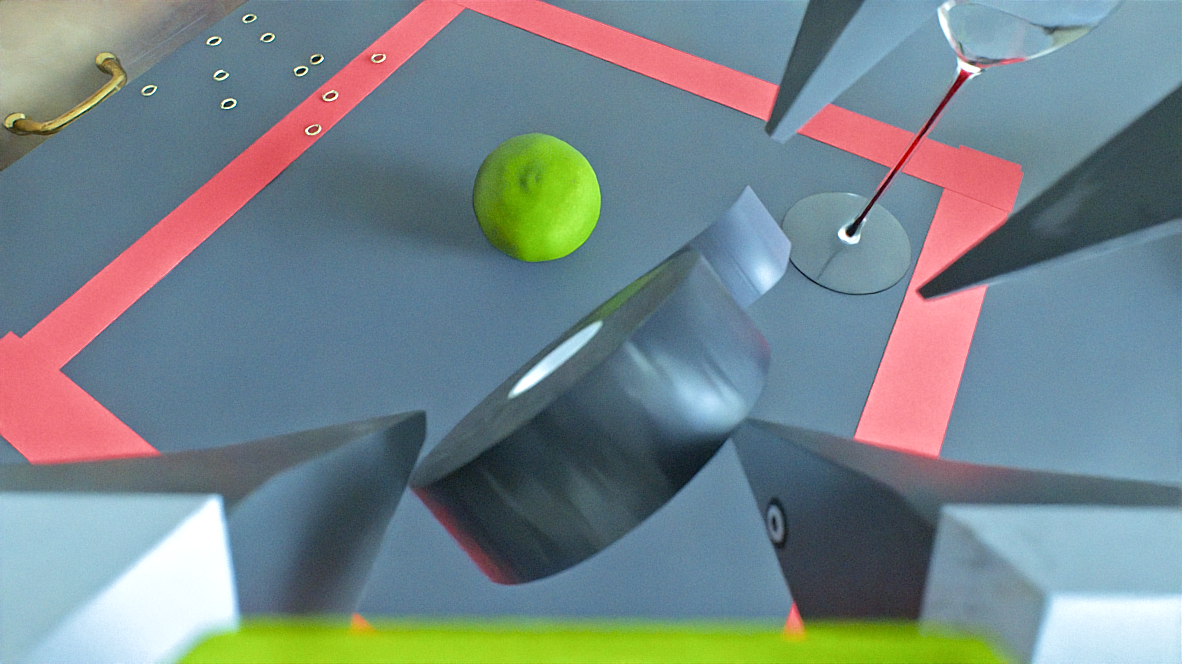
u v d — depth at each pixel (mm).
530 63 396
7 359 290
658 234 317
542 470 80
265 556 53
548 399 81
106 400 277
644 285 123
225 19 436
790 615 221
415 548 238
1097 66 375
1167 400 259
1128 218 67
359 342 289
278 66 404
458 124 367
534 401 88
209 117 379
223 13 573
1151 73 369
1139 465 245
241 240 325
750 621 220
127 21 502
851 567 62
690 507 242
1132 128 66
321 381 278
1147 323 279
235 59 410
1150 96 359
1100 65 375
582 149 352
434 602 227
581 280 303
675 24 413
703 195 330
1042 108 357
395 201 336
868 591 58
